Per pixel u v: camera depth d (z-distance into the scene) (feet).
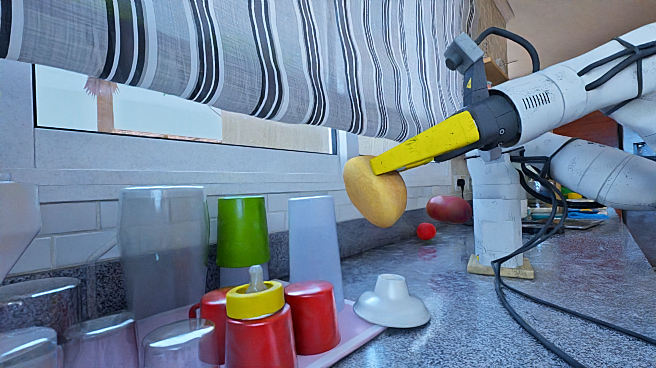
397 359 1.073
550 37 10.132
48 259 1.289
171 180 1.662
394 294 1.377
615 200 1.553
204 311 1.093
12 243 0.359
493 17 7.572
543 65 12.564
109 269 1.395
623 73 1.015
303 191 2.438
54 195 1.301
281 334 0.913
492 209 2.034
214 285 1.773
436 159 1.307
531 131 1.048
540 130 1.058
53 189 1.299
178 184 1.690
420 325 1.298
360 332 1.239
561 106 1.032
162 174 1.629
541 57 11.742
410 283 1.908
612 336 1.169
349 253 2.746
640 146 10.581
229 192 1.924
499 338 1.189
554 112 1.033
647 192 1.455
